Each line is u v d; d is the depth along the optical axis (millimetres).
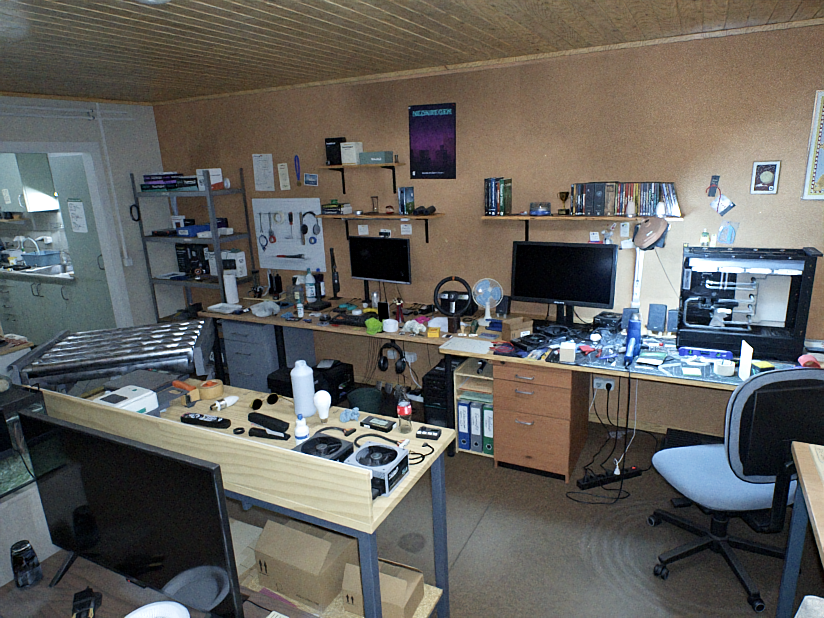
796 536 1850
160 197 5090
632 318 2920
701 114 3074
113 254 4713
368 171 4121
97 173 4530
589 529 2737
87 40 2510
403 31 2608
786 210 3013
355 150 3988
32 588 1851
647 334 3294
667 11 2456
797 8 2531
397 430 2037
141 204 4923
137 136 4834
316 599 2039
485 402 3294
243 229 4835
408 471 1747
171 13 2131
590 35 2897
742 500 2168
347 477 1507
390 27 2517
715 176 3121
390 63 3464
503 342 3230
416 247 4107
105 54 2818
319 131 4223
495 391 3158
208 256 4930
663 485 3065
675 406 3557
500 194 3539
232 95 4471
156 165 5025
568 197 3516
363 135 4061
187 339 3440
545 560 2543
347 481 1511
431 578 2465
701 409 3489
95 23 2223
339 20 2353
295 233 4558
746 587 2222
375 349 4528
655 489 3033
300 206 4462
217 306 4384
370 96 3954
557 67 3345
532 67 3409
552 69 3361
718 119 3044
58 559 1985
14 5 1940
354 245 4042
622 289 3515
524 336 3188
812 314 3085
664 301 3420
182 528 1564
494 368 3122
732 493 2200
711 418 3476
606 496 2980
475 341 3305
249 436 2042
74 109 4277
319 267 4538
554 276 3303
